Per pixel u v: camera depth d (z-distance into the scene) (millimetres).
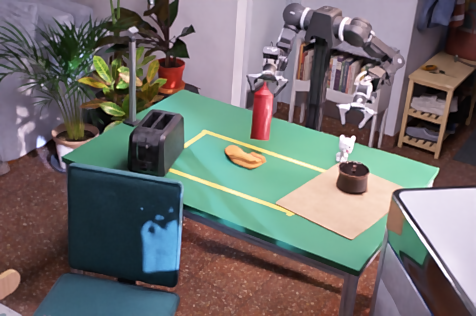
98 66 4151
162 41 4334
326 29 3334
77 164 2705
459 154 4943
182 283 3595
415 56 4799
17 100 4319
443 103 4773
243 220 2726
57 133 4464
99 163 3018
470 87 5253
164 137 2878
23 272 3590
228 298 3520
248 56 4522
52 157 4517
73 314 2659
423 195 2464
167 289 3549
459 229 2300
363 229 2717
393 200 2441
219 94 4591
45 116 4570
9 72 3981
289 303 3517
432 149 4865
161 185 2651
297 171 3066
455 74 4813
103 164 3013
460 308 2014
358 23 3282
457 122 5181
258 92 3101
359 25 3275
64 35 4101
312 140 3316
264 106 3090
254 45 4758
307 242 2631
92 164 3008
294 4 3424
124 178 2674
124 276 2837
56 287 2788
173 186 2646
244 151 3186
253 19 4645
